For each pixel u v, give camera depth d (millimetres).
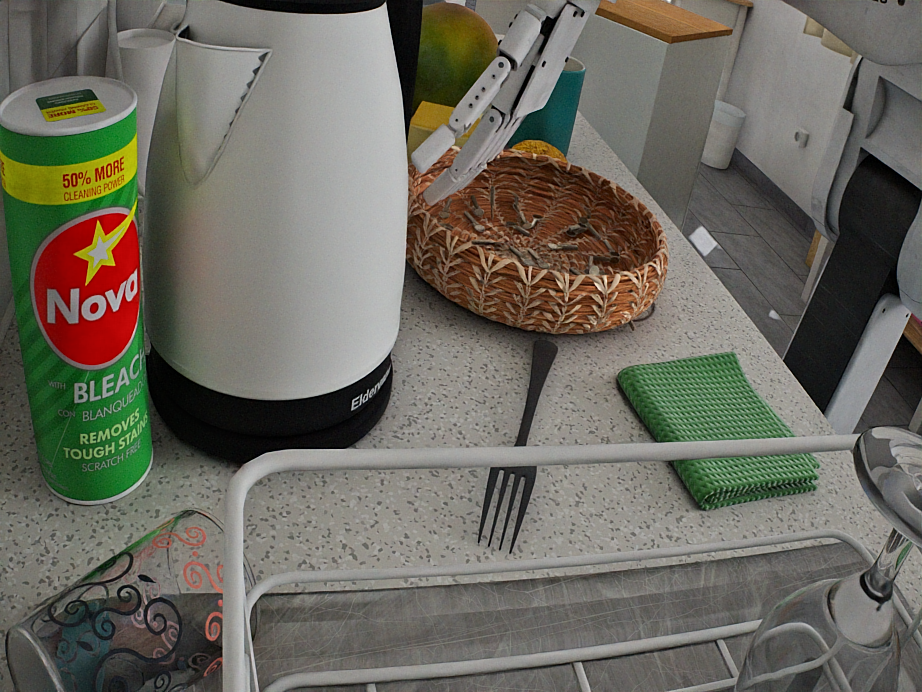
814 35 3292
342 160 364
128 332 352
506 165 744
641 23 2369
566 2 524
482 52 860
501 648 362
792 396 589
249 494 408
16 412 413
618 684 364
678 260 738
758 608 408
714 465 482
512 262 550
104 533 365
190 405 412
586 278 555
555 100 828
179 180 358
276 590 364
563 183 747
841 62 3270
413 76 498
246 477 243
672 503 467
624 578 407
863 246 959
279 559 379
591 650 344
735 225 3427
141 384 377
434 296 600
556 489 458
